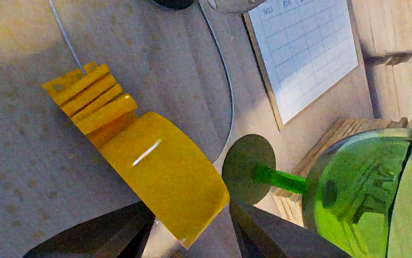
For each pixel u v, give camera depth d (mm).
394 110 620
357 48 367
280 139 274
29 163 143
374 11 545
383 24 542
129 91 174
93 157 162
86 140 159
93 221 88
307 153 306
